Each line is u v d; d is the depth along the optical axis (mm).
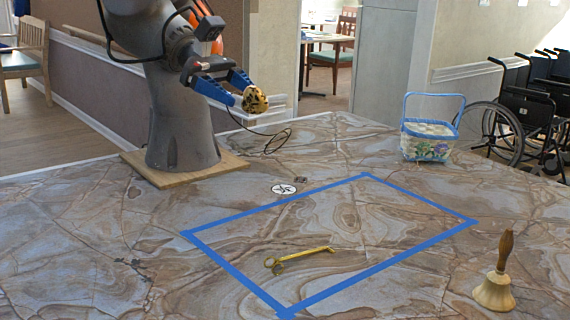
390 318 893
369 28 4047
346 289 970
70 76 4763
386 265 1055
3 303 883
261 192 1372
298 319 880
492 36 4017
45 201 1265
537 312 923
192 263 1032
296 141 1789
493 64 4138
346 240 1147
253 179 1454
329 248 1102
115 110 4029
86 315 864
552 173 3871
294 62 2674
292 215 1252
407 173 1547
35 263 1005
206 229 1167
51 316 857
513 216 1296
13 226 1140
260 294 943
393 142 1825
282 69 2633
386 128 1985
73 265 1005
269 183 1432
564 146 3761
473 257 1098
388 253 1101
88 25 4100
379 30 3974
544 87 4109
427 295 961
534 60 4191
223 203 1299
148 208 1254
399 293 964
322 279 998
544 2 4463
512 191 1449
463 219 1269
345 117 2109
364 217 1258
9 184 1351
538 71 4164
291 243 1124
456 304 938
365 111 4280
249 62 2470
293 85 2722
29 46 4833
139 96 3596
